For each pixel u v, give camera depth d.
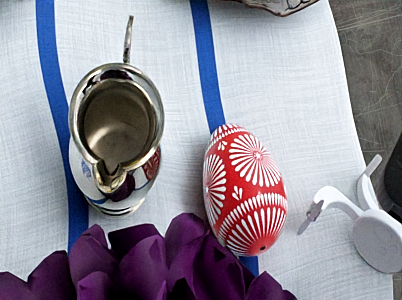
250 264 0.512
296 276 0.514
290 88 0.561
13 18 0.547
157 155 0.473
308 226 0.527
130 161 0.436
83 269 0.367
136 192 0.466
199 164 0.531
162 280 0.340
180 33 0.563
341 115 0.560
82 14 0.557
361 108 0.566
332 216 0.532
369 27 0.591
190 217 0.376
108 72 0.452
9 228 0.496
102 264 0.374
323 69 0.570
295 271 0.515
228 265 0.349
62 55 0.543
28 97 0.528
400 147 0.322
